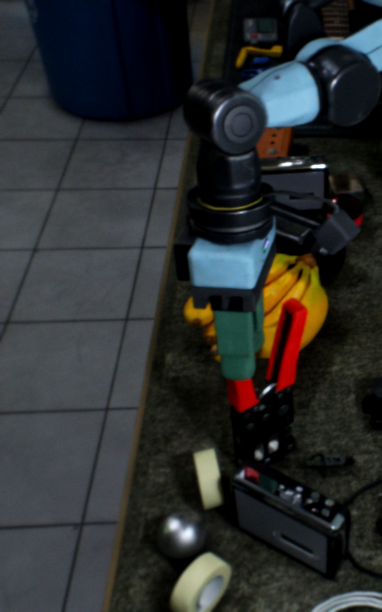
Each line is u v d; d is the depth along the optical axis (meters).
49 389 1.894
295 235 1.003
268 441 0.793
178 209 1.145
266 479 0.703
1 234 2.327
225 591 0.709
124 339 2.031
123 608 0.693
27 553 1.575
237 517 0.739
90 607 1.499
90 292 2.158
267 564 0.731
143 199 2.495
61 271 2.217
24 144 2.699
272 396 0.775
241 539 0.749
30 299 2.125
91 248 2.302
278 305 0.944
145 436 0.833
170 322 0.964
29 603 1.499
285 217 0.601
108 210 2.442
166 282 1.024
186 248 0.619
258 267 0.608
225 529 0.756
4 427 1.804
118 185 2.545
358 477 0.808
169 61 2.787
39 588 1.522
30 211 2.418
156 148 2.723
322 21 1.482
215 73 1.460
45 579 1.536
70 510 1.652
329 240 0.594
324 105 0.606
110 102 2.780
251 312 0.639
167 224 2.404
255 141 0.577
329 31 1.331
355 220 1.100
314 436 0.844
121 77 2.711
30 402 1.861
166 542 0.705
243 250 0.589
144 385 0.891
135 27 2.637
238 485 0.703
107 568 1.560
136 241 2.334
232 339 0.643
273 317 0.925
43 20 2.621
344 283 1.034
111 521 1.638
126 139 2.759
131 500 0.775
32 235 2.331
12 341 2.006
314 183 1.113
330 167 1.241
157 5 2.634
